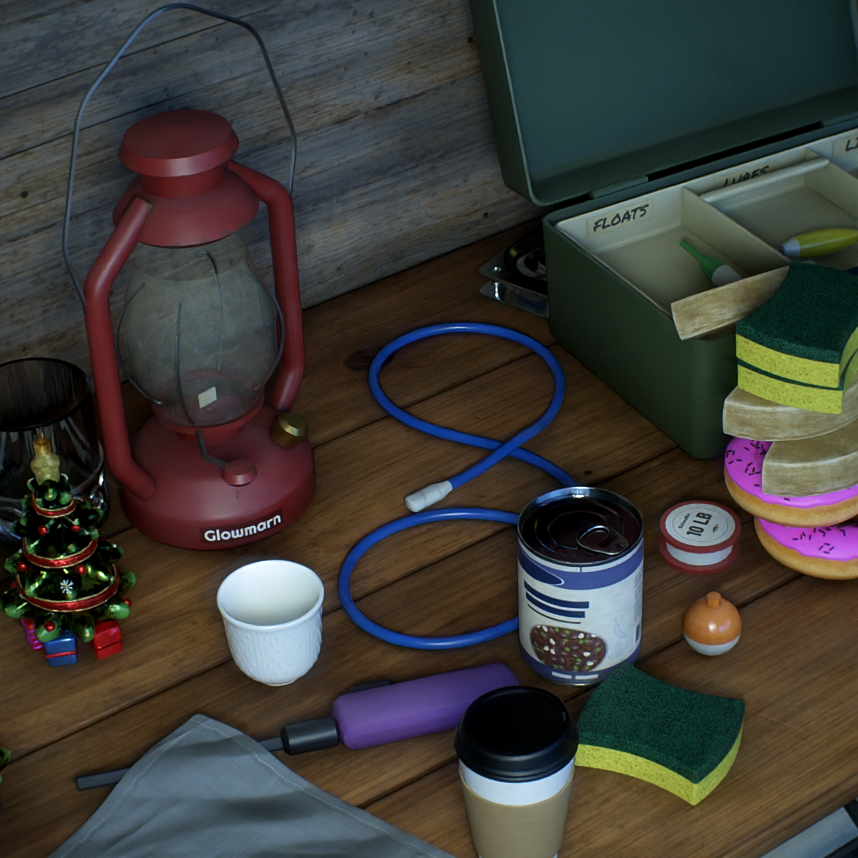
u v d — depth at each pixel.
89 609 1.324
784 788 1.232
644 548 1.422
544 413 1.541
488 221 1.780
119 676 1.338
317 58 1.600
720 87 1.696
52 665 1.345
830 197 1.661
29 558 1.314
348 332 1.656
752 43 1.702
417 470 1.505
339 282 1.714
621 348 1.534
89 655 1.356
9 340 1.553
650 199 1.613
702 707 1.253
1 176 1.483
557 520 1.298
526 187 1.580
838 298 1.327
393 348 1.624
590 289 1.544
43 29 1.453
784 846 1.321
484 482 1.490
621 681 1.275
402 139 1.690
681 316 1.420
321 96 1.617
